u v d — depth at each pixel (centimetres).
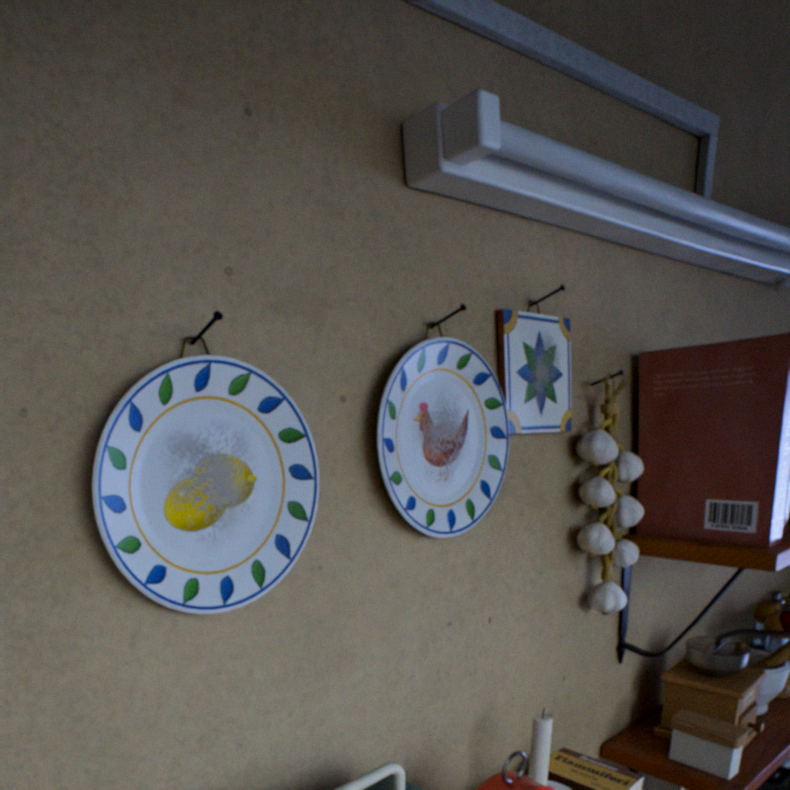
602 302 70.8
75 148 38.1
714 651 81.3
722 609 107.0
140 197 41.0
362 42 47.3
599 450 67.7
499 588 68.4
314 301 49.8
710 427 69.2
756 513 66.9
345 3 45.8
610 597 74.2
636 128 68.8
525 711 75.8
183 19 39.7
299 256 48.2
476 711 70.3
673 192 61.4
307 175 47.2
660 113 69.4
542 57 57.2
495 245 59.4
